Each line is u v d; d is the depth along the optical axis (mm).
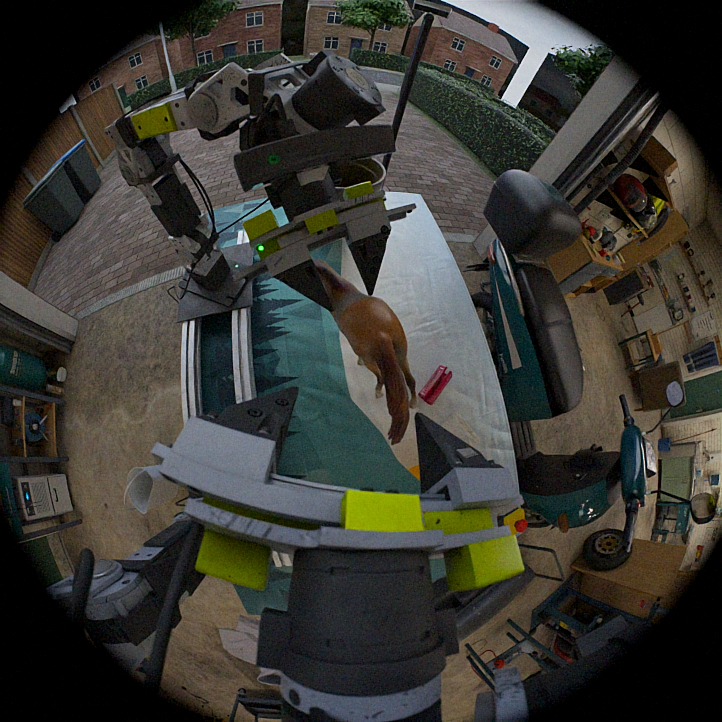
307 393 528
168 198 236
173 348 1196
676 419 1711
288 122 99
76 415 856
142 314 1201
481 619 603
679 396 333
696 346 1247
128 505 824
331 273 243
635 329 2456
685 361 1478
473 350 635
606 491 462
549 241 666
